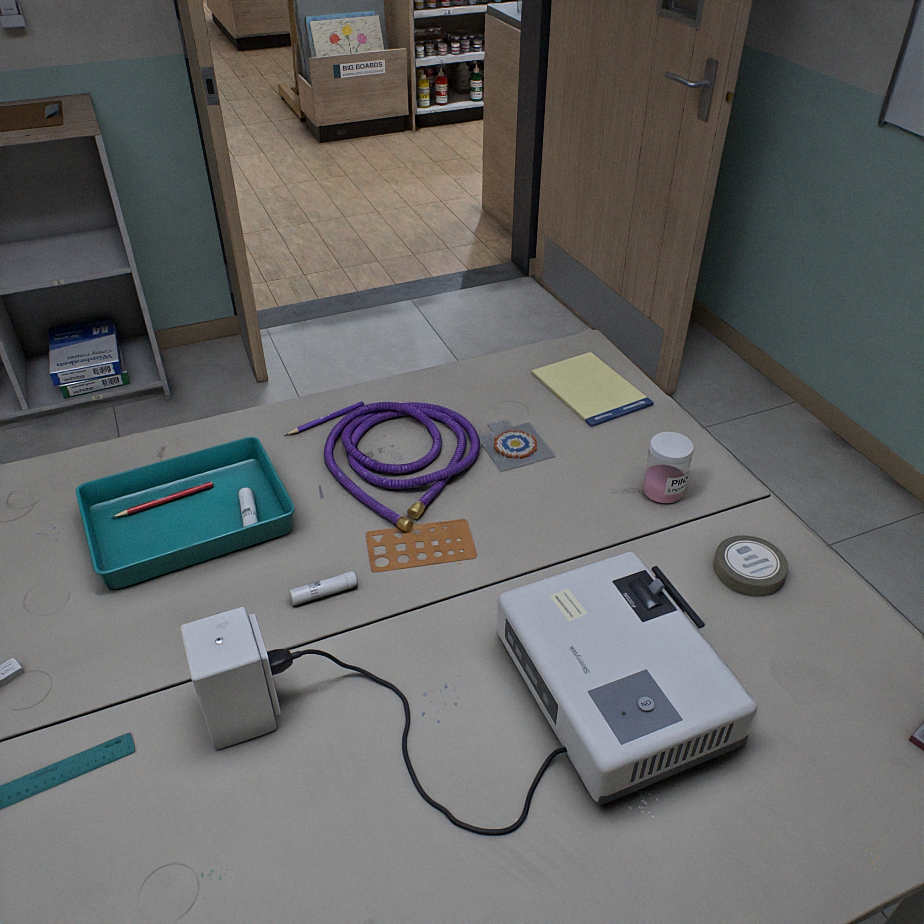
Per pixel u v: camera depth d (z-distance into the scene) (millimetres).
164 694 1138
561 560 1334
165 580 1296
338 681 1156
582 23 2812
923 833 996
